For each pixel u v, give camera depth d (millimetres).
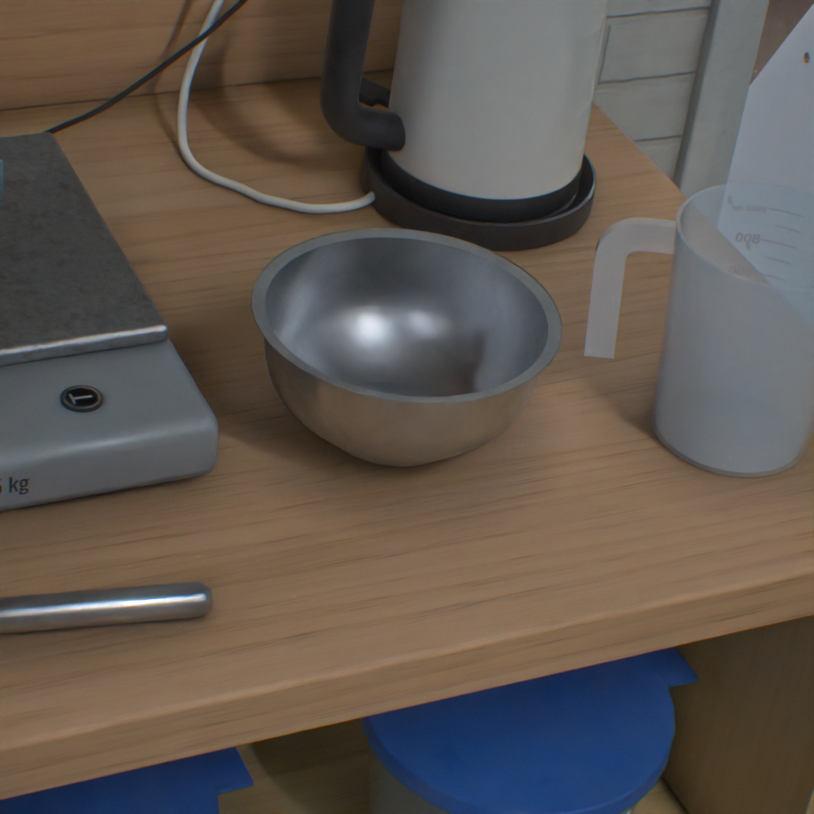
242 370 1367
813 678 1502
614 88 1834
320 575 1221
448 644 1187
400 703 1195
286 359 1235
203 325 1401
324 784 1672
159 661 1151
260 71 1658
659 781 1714
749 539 1289
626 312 1469
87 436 1216
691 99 1872
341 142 1608
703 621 1260
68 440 1212
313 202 1537
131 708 1122
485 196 1496
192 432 1237
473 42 1434
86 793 1442
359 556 1237
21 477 1205
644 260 1524
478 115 1462
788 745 1545
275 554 1231
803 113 2659
